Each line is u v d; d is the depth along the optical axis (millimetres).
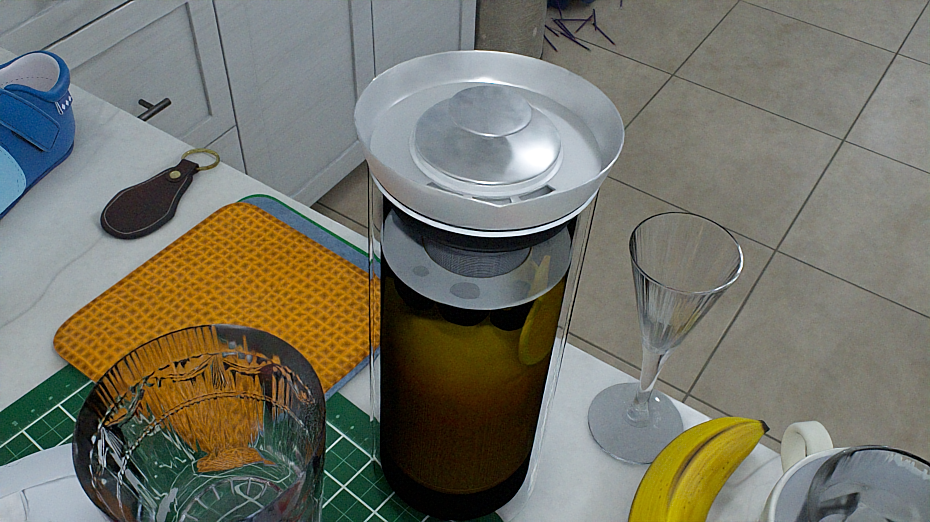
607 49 2487
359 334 624
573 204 355
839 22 2612
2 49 849
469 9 2093
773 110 2323
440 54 413
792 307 1873
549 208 347
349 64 1795
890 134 2269
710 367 1763
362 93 384
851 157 2205
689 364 1767
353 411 586
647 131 2251
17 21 1141
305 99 1722
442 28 2041
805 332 1829
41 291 650
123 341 611
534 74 418
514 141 382
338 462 561
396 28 1882
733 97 2355
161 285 647
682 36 2541
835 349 1802
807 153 2210
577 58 2454
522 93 418
